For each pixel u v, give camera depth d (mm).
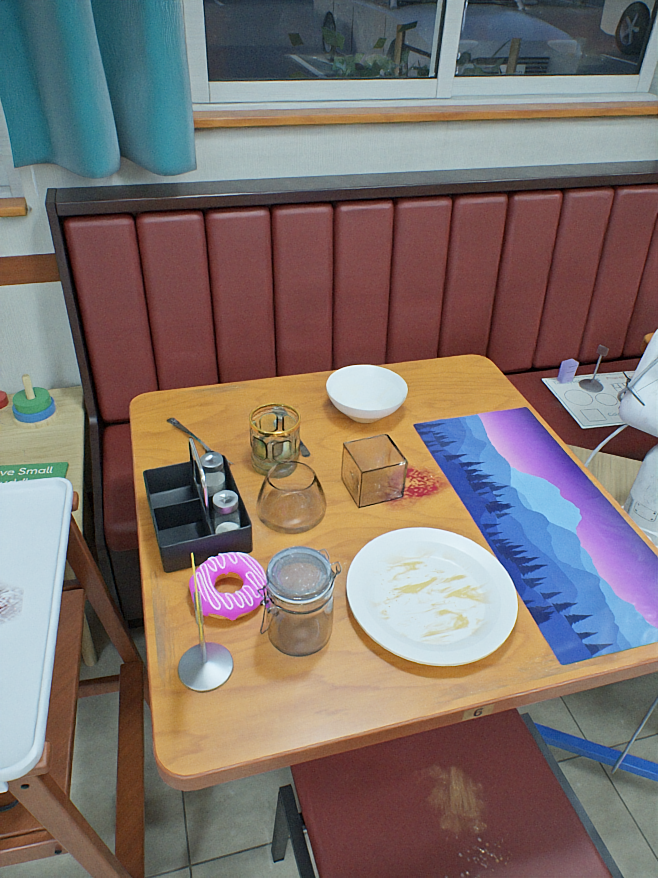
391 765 1026
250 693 796
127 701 1298
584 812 1008
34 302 1616
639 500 1231
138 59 1266
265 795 1421
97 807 1390
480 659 844
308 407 1270
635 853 1355
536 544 1004
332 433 1208
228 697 791
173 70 1271
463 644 847
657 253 1894
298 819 986
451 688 810
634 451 1717
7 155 1447
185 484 1070
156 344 1636
